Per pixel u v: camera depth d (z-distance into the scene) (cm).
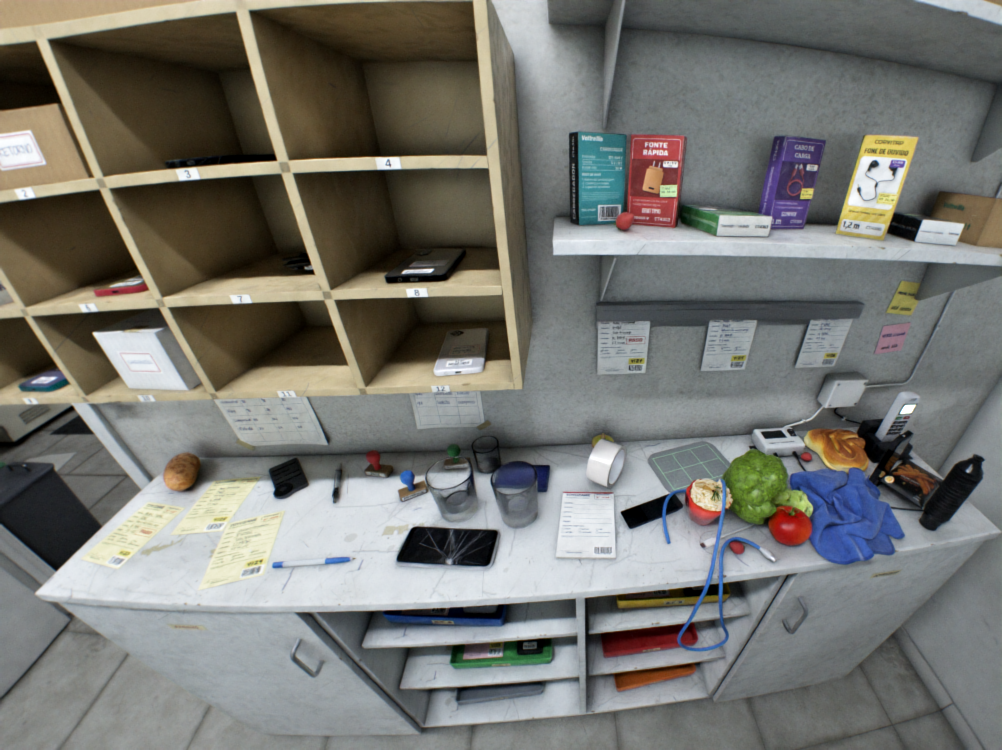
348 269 44.3
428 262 48.4
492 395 78.7
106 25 25.2
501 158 37.0
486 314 67.9
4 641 91.8
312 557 60.1
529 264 64.9
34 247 37.0
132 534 59.9
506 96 41.1
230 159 34.4
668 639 96.2
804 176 52.8
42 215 37.7
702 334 76.2
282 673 67.7
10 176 30.1
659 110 54.4
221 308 46.8
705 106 54.6
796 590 68.1
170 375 44.4
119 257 48.1
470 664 86.9
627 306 69.0
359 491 73.3
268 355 55.0
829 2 36.0
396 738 100.2
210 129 43.9
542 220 61.2
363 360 47.5
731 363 79.9
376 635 72.3
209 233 44.7
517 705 102.3
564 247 43.1
